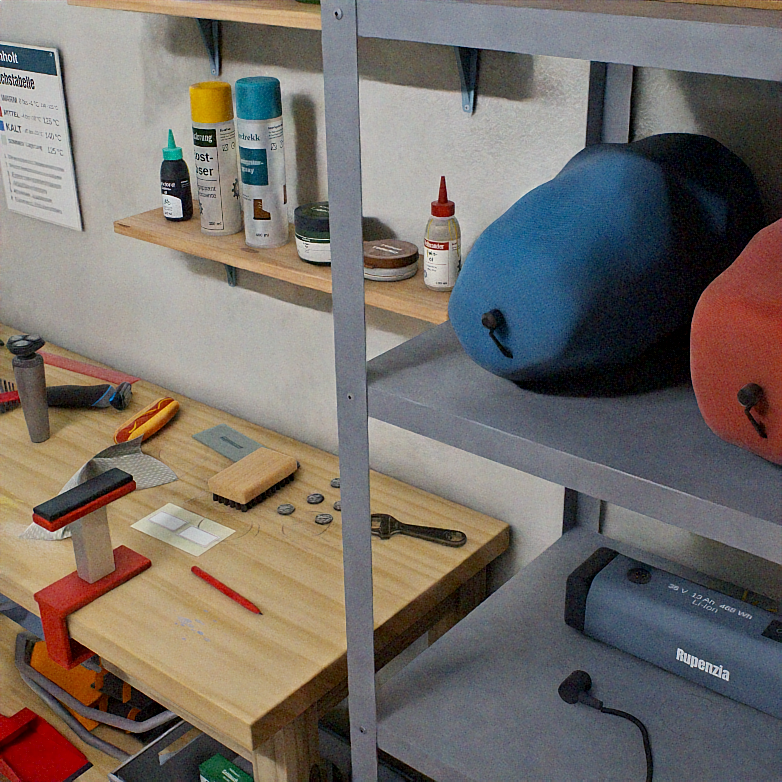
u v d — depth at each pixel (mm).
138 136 1766
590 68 1181
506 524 1535
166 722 2121
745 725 1120
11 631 2410
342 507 1039
